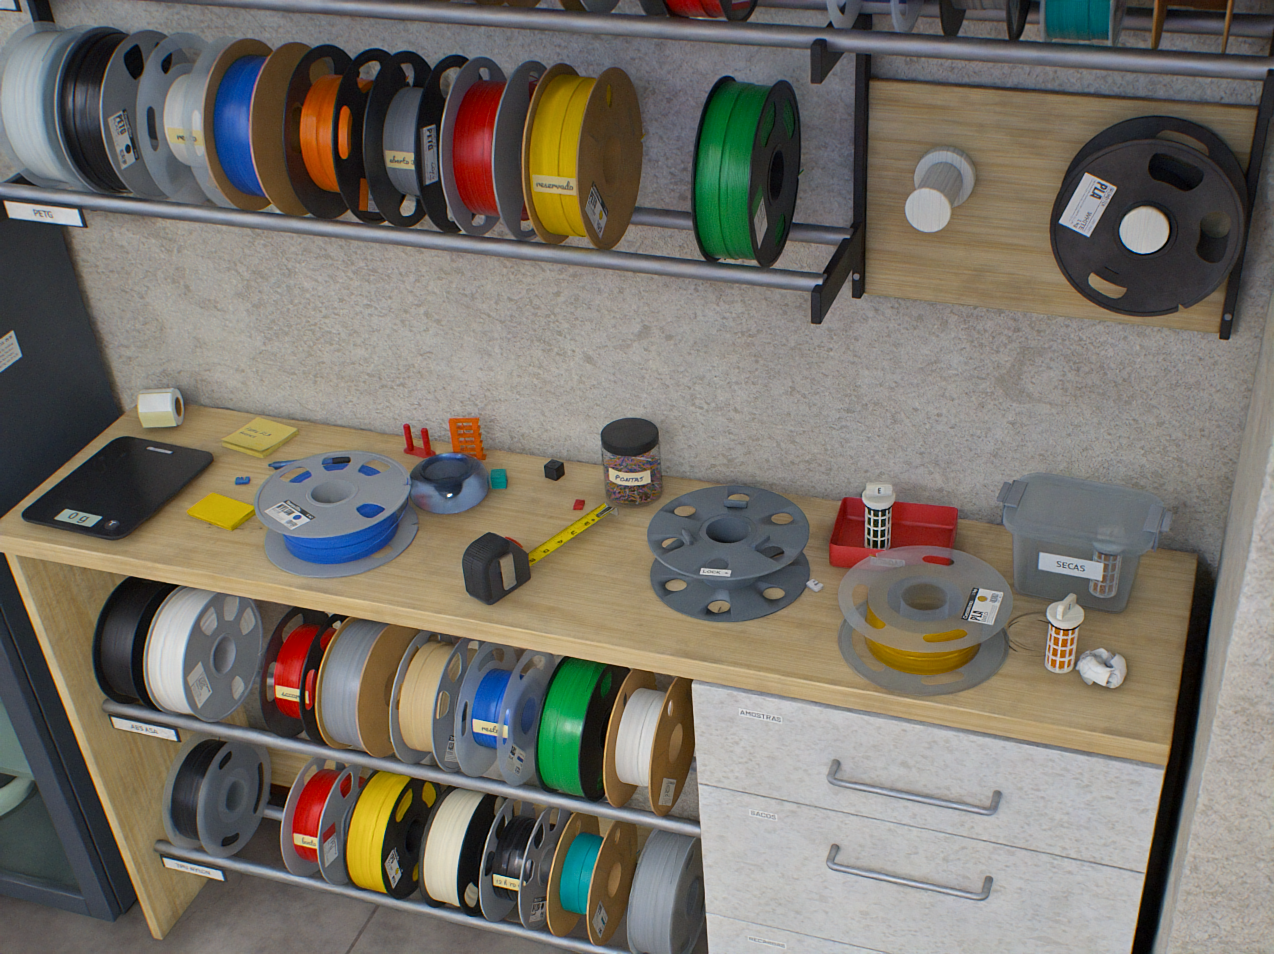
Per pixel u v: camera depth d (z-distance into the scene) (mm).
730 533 1981
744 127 1660
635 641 1884
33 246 2196
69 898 2624
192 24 2009
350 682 2177
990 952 1994
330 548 2010
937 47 1534
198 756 2494
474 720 2169
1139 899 1859
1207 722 1494
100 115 1861
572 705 2096
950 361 1961
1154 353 1871
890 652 1810
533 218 1768
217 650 2369
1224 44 1450
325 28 1954
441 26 1904
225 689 2353
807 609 1921
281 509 2016
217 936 2642
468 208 1824
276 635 2225
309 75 1827
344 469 2087
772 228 1765
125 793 2476
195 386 2381
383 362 2241
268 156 1848
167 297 2293
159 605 2308
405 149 1800
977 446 2022
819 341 2001
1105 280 1789
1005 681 1803
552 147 1720
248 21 1981
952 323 1929
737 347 2044
